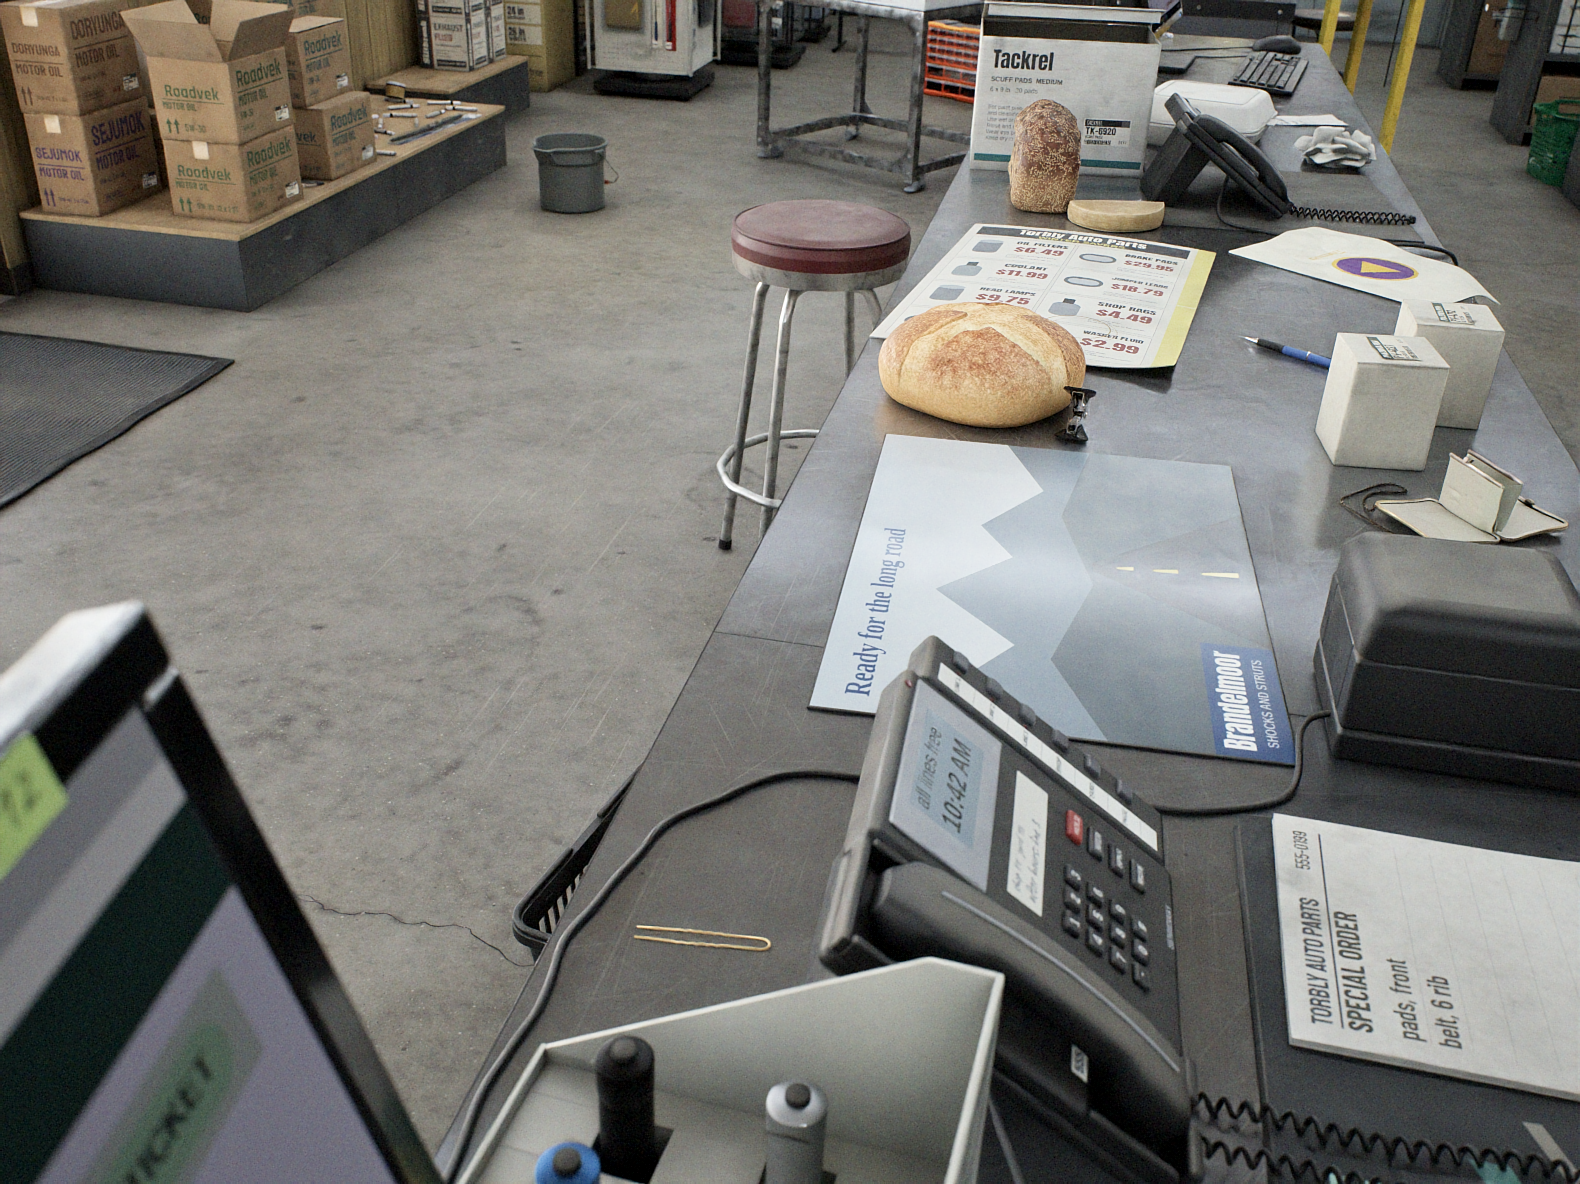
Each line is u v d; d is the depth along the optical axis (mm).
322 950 353
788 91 8183
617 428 3950
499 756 2631
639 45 7732
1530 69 7378
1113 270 1911
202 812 318
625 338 4572
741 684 1030
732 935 806
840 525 1253
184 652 2899
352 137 5234
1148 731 991
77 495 3488
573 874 2051
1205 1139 678
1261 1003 771
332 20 5154
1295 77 3206
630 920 815
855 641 1081
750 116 7561
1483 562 966
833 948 615
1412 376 1349
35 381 4085
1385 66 9577
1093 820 810
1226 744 980
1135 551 1222
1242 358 1653
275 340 4451
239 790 331
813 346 4566
